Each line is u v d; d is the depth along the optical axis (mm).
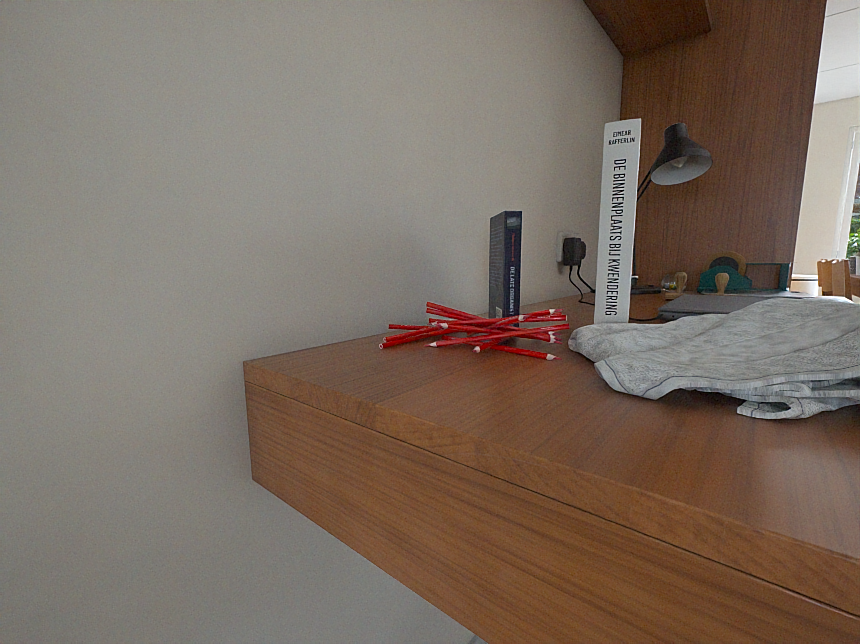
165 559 399
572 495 212
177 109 373
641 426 262
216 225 408
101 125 332
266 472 435
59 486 332
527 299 969
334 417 342
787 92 1119
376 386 348
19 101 295
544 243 1015
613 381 325
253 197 435
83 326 335
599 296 528
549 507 222
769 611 164
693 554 179
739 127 1193
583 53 1098
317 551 545
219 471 433
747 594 168
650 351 366
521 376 375
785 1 1100
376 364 422
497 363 422
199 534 423
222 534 442
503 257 592
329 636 576
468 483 257
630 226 501
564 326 465
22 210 301
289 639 523
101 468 353
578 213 1176
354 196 540
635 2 1070
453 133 691
